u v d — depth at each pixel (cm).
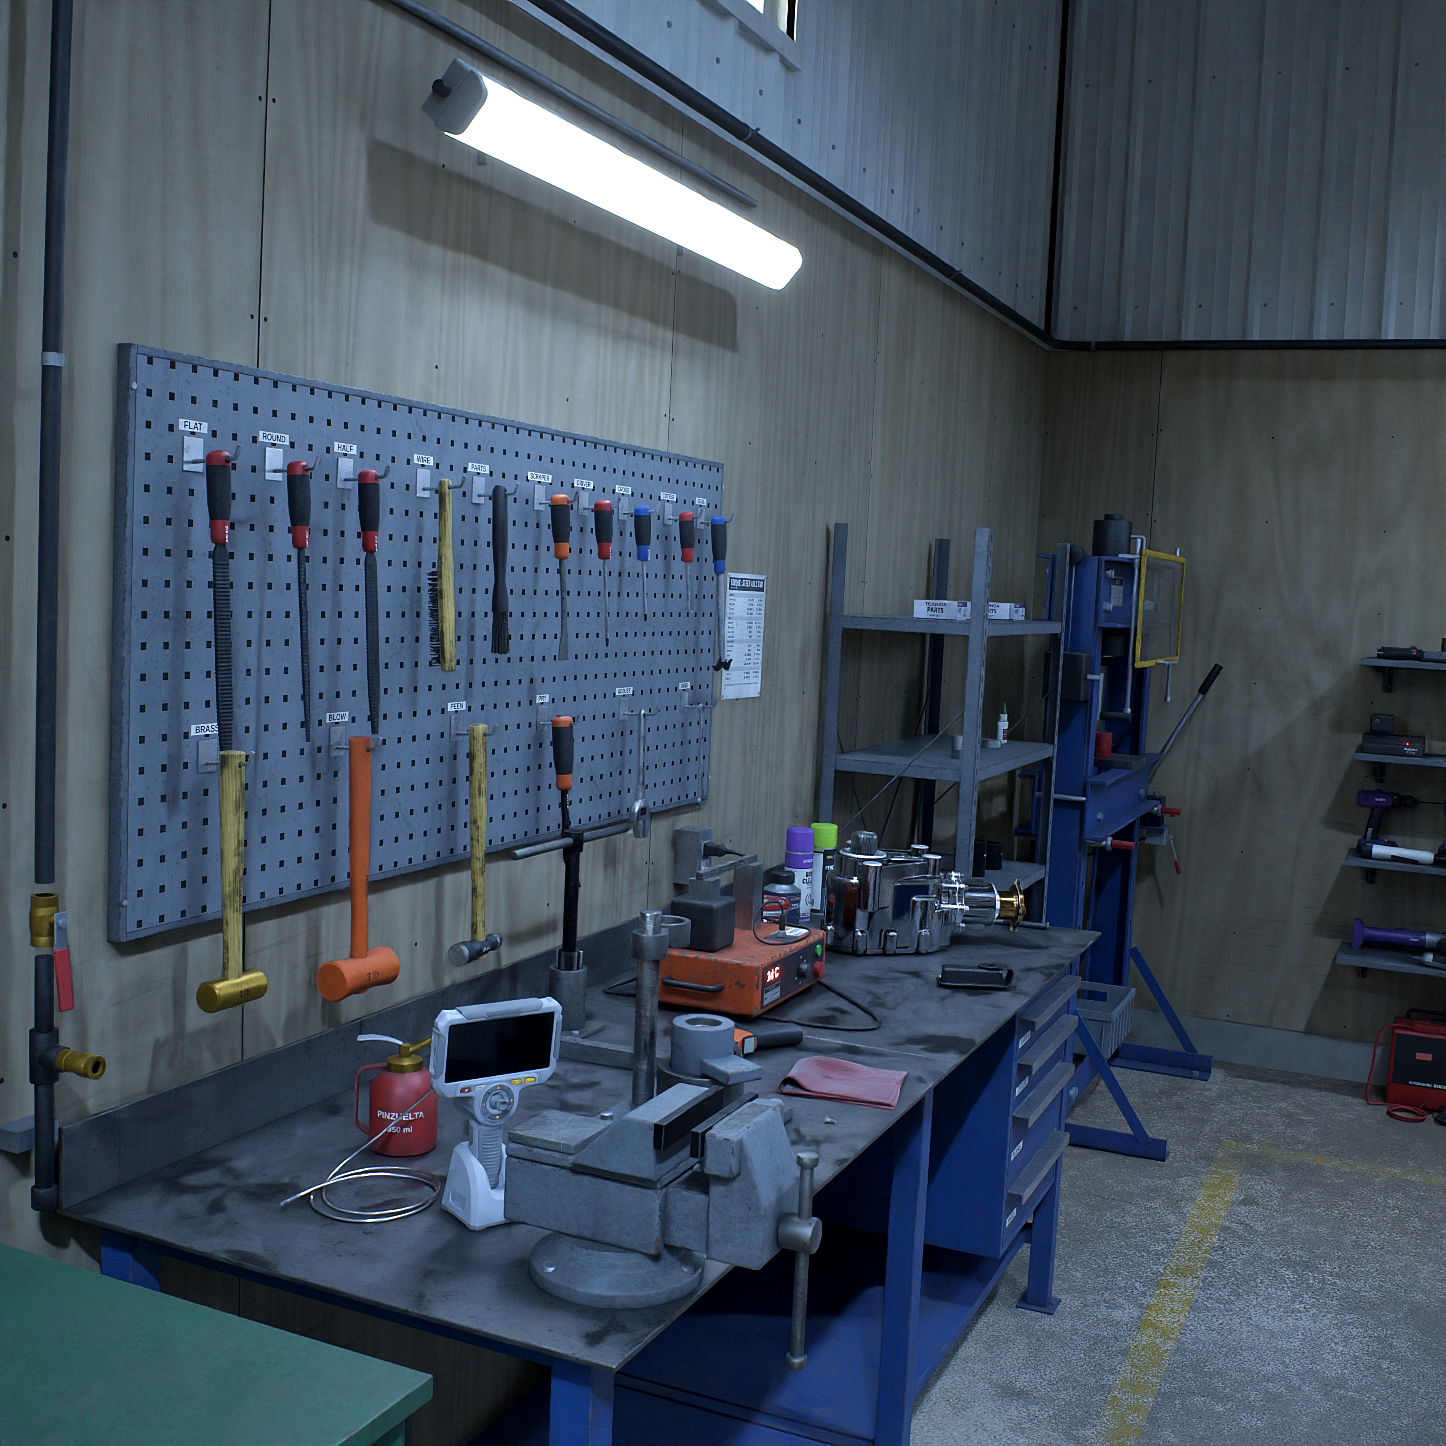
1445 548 549.5
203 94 197.8
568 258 281.2
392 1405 146.4
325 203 220.9
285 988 226.8
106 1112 192.7
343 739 231.0
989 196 519.5
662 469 316.3
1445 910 556.3
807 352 385.2
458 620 255.7
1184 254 580.3
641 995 229.1
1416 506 552.6
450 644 243.0
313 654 223.6
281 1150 210.7
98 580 189.2
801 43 366.1
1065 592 469.9
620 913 319.5
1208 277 578.3
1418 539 553.0
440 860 256.5
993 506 548.4
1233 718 582.3
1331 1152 495.5
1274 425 570.4
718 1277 179.5
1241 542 577.5
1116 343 585.6
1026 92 554.4
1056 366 601.1
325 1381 150.0
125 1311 161.5
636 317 305.7
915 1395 299.5
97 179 183.7
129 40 186.1
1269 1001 582.8
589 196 261.2
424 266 243.0
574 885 270.5
